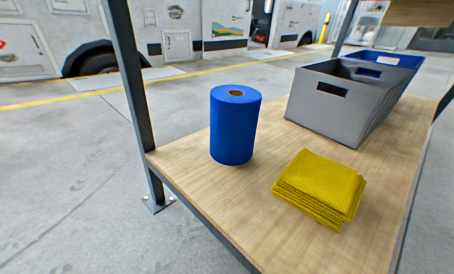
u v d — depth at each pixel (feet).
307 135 2.490
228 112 1.598
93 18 6.046
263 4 12.819
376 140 2.496
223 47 9.639
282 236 1.354
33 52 5.494
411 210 2.697
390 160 2.163
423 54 14.074
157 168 1.885
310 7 14.053
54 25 5.566
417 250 2.239
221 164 1.931
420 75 9.088
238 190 1.672
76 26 5.866
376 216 1.543
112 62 6.909
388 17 3.917
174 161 1.922
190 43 8.617
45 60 5.709
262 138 2.364
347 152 2.237
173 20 7.709
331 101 2.252
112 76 6.413
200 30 8.720
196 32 8.627
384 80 2.855
